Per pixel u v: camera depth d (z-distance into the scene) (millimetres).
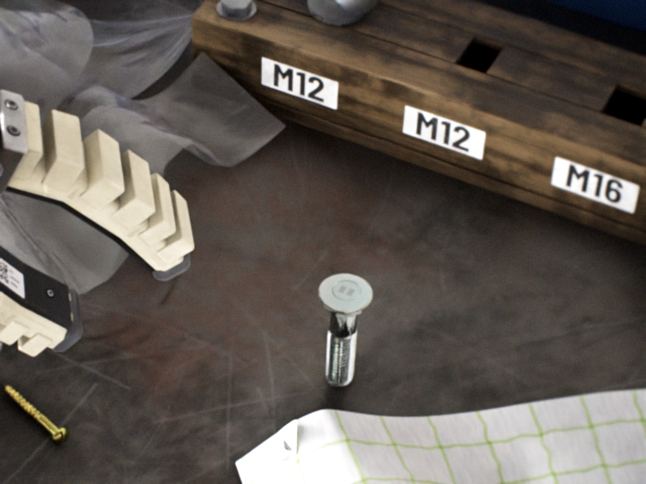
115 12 889
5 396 700
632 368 708
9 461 676
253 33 800
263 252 759
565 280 746
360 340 721
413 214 777
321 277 748
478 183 788
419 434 673
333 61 785
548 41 796
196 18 811
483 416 688
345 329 676
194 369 710
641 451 674
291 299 739
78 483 668
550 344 719
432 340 721
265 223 773
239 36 804
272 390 702
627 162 735
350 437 654
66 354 717
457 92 768
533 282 745
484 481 663
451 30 802
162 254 554
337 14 803
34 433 686
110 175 528
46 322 573
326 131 816
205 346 719
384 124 794
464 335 723
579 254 758
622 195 747
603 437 679
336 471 642
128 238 547
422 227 770
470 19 808
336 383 699
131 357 715
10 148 508
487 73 779
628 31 877
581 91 769
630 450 674
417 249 760
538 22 807
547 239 765
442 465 663
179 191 789
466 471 665
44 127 532
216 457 677
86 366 712
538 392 700
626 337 721
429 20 808
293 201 783
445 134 778
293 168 800
